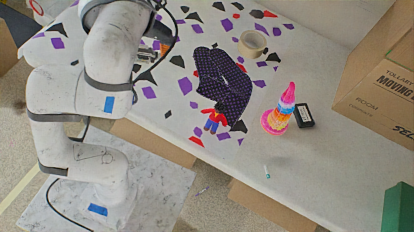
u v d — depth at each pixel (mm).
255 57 1224
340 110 1162
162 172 959
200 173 1738
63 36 1110
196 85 1116
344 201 1003
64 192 878
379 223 989
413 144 1126
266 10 1388
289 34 1340
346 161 1079
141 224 875
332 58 1319
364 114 1125
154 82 1088
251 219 1666
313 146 1084
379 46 1017
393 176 1086
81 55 1087
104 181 667
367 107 1095
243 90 1141
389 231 934
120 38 479
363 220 983
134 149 979
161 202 915
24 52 1051
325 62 1299
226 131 1047
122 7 535
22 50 1124
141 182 932
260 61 1231
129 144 984
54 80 513
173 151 1487
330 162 1065
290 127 1105
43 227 826
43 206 850
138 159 965
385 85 997
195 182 1708
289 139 1080
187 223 1594
